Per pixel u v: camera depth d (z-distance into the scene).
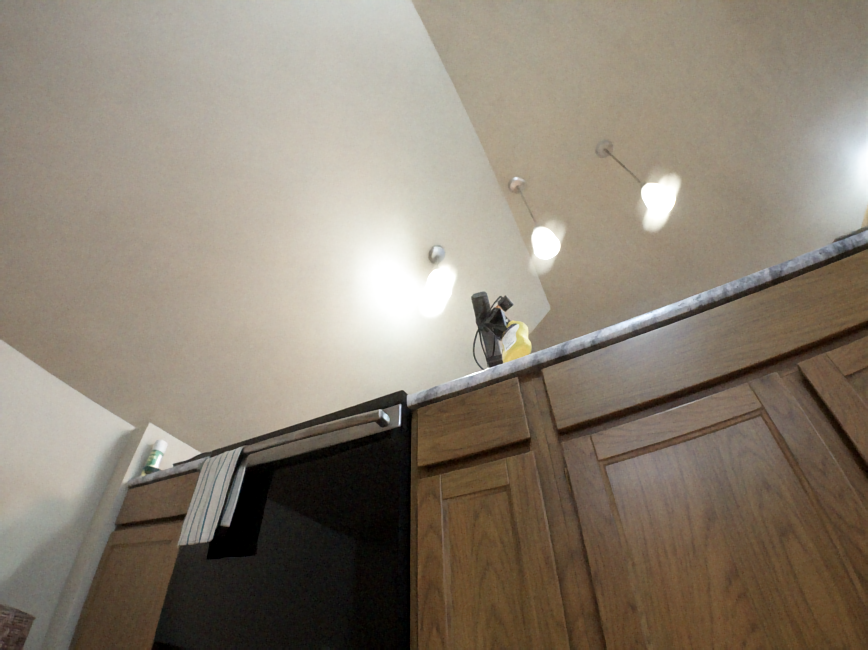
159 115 1.300
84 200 1.242
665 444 0.599
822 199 2.450
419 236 2.255
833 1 1.496
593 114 2.134
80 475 1.323
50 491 1.193
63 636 0.932
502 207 2.564
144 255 1.449
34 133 1.057
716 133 2.166
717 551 0.465
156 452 1.487
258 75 1.462
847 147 2.127
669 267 2.971
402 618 0.614
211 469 1.013
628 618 0.463
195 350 1.710
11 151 1.029
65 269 1.274
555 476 0.678
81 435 1.385
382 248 2.138
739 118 2.080
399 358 2.476
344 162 1.838
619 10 1.707
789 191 2.425
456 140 2.171
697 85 1.961
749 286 0.689
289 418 2.141
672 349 0.698
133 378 1.569
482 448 0.765
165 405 1.696
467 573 0.621
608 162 2.354
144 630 0.841
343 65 1.652
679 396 0.654
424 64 1.882
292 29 1.461
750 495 0.486
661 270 2.993
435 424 0.861
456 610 0.586
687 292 3.166
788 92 1.920
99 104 1.157
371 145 1.887
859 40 1.616
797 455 0.476
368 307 2.214
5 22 0.864
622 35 1.799
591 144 2.271
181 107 1.337
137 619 0.879
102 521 1.241
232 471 0.957
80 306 1.349
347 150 1.824
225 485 0.937
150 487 1.269
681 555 0.486
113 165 1.265
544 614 0.519
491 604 0.569
